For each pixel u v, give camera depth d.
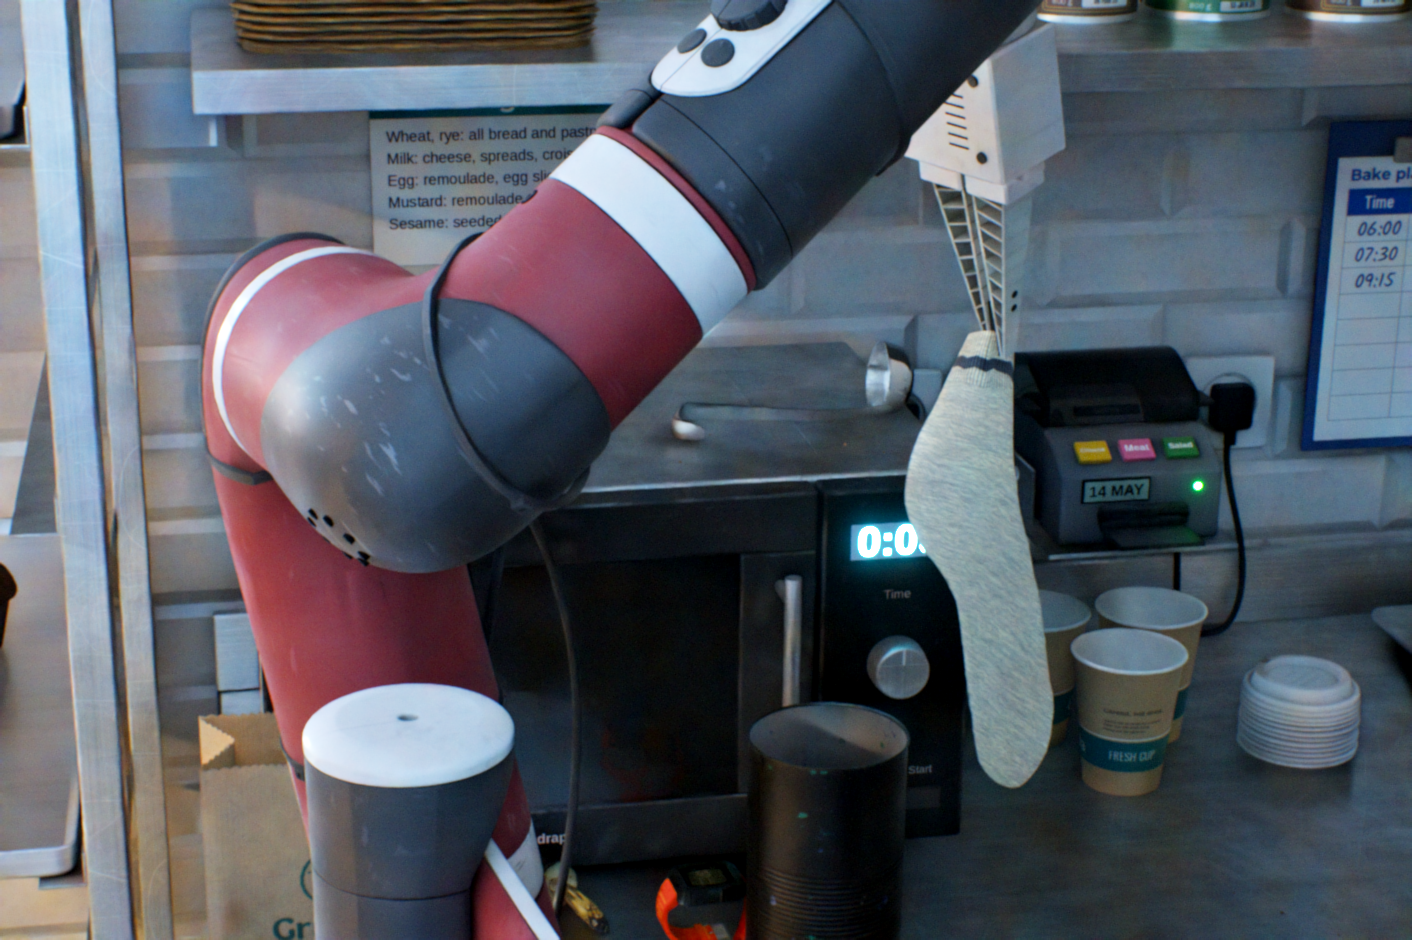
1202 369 2.187
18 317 1.985
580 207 0.943
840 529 1.731
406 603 1.124
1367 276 2.179
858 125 0.962
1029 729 1.389
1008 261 1.263
